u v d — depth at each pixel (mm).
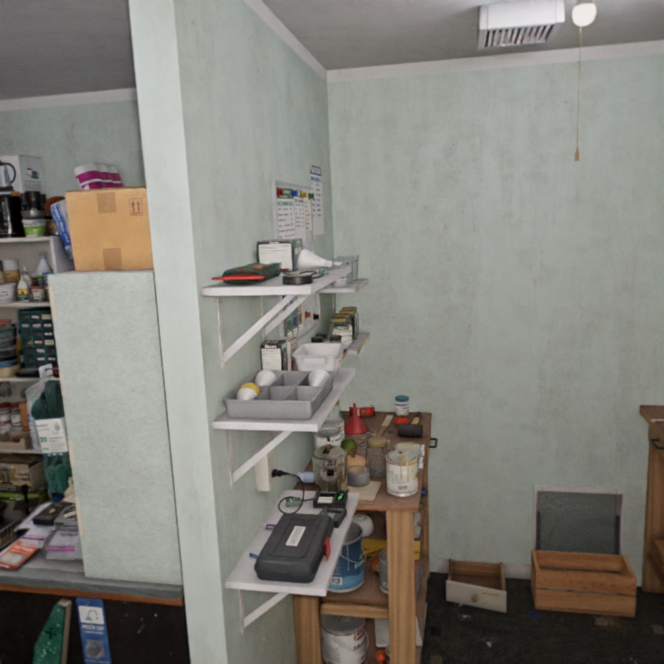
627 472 2875
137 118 3016
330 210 2875
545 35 2189
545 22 1971
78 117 3074
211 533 1519
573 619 2745
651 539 2865
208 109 1477
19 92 2981
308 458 2437
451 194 2796
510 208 2759
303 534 1666
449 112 2733
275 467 2001
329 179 2856
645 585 2911
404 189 2833
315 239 2572
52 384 1544
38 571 1680
